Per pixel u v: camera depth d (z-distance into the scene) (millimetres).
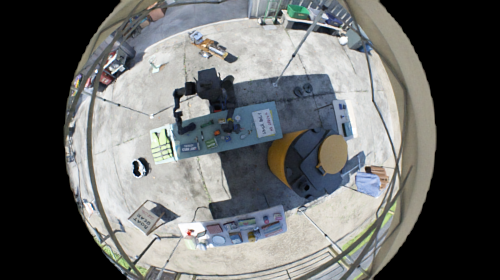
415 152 322
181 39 2639
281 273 2563
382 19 120
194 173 2551
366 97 3007
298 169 1537
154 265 2194
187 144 1716
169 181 2493
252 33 2787
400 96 409
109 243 1880
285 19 2619
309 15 2406
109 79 2028
